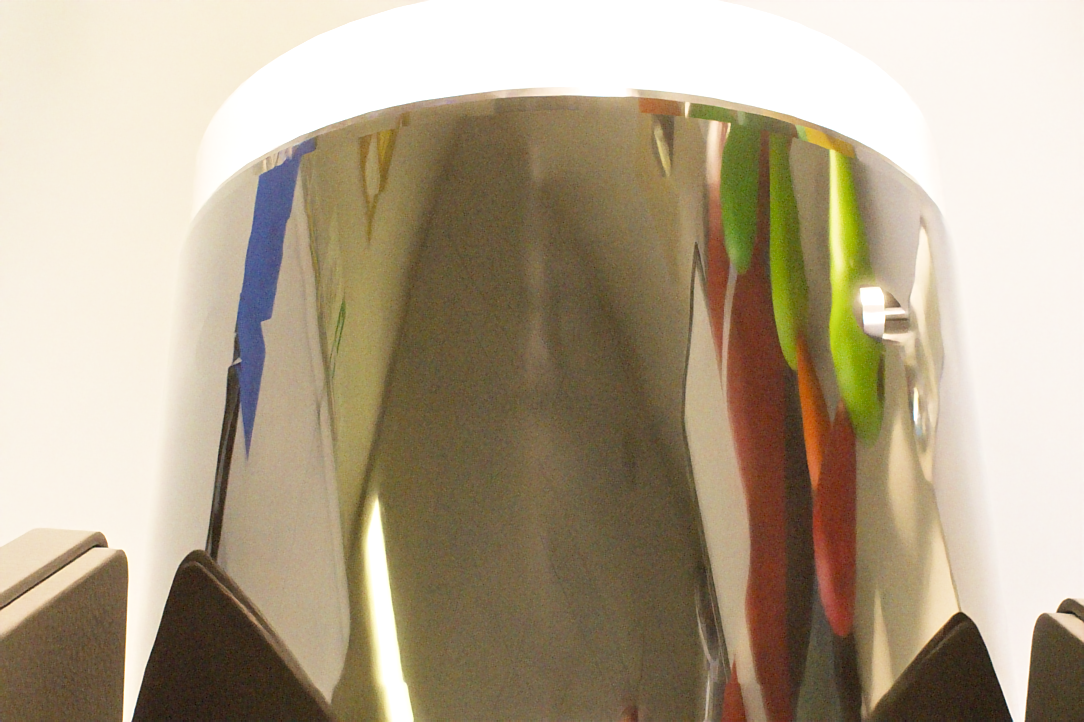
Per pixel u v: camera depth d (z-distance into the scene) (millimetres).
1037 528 269
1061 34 250
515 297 98
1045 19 250
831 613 93
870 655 94
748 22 111
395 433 96
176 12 262
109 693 106
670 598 90
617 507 92
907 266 112
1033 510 268
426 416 96
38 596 93
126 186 270
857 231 108
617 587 90
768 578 92
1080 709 97
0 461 284
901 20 252
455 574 91
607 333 97
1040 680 105
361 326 101
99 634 103
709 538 92
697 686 88
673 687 88
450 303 99
